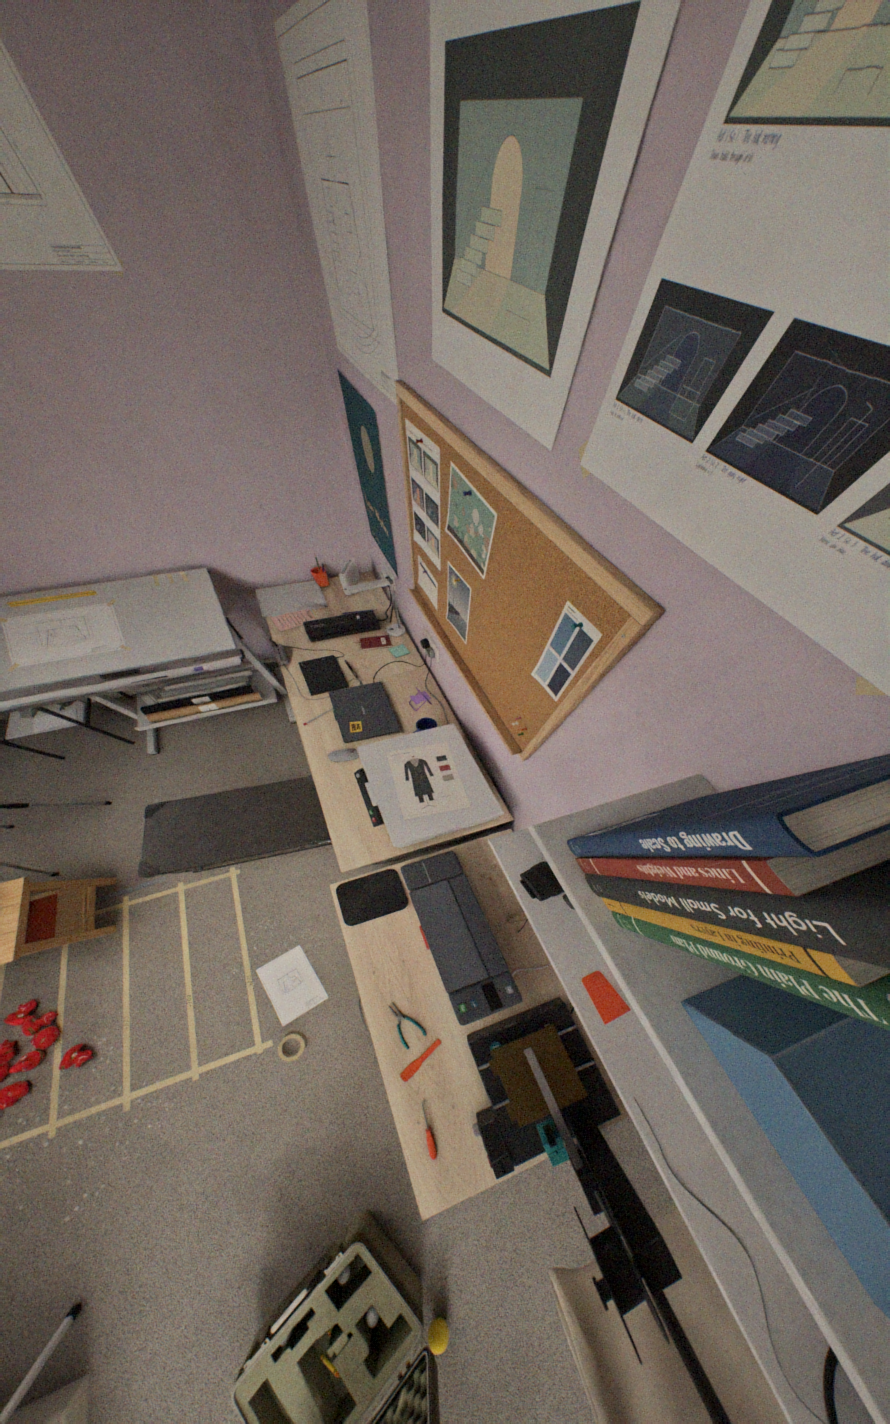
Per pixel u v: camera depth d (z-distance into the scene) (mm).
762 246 201
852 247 175
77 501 1276
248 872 1760
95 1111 1313
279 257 920
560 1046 933
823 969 141
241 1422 1003
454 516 696
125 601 1522
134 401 1085
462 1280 1141
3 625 1437
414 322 570
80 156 735
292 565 1773
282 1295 1116
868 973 133
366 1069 1396
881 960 116
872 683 234
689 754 404
